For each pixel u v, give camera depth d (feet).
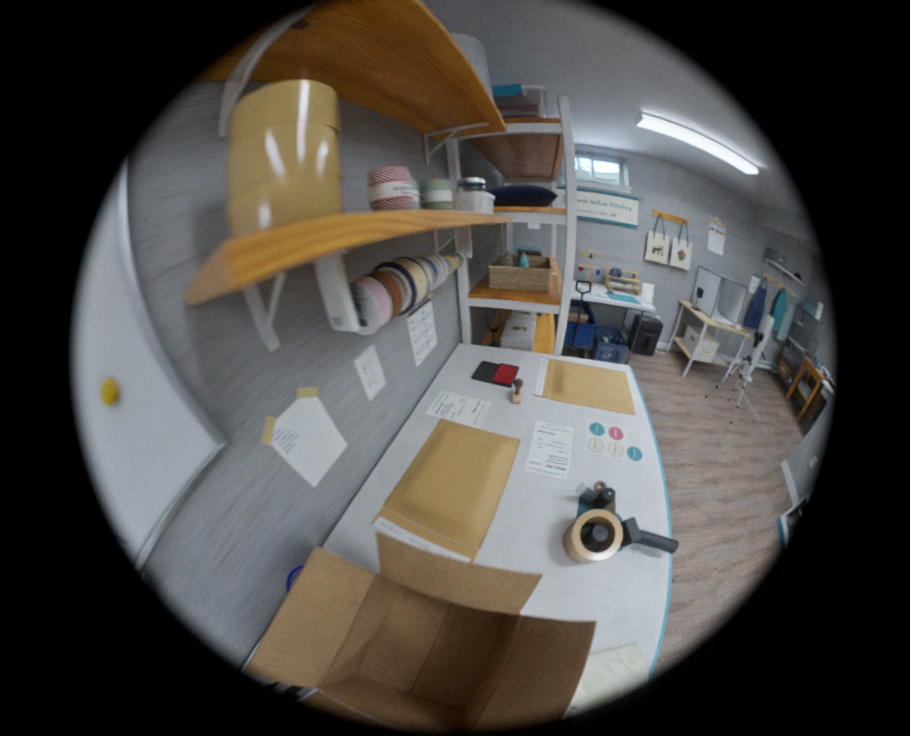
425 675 0.333
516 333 3.478
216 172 0.353
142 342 0.256
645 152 3.688
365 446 1.615
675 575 1.403
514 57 1.309
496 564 0.998
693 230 4.519
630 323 7.742
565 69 1.346
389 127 1.137
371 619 0.552
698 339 5.014
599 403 2.007
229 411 0.653
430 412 2.193
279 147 0.268
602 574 0.768
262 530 0.705
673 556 1.763
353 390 1.451
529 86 1.301
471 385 2.491
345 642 0.342
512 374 2.516
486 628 0.620
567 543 0.977
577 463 1.537
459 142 2.288
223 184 0.411
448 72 0.585
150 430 0.268
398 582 0.646
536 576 0.486
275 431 0.886
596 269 7.268
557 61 1.185
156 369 0.317
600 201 5.758
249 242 0.175
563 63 1.196
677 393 5.273
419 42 0.309
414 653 0.474
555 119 1.344
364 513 1.334
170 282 0.349
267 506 0.777
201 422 0.486
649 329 6.645
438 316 2.592
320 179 0.390
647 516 0.987
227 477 0.597
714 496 2.245
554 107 2.836
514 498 1.388
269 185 0.304
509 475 1.550
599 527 0.925
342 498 1.360
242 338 0.705
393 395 1.932
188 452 0.415
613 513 1.014
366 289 0.826
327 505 1.212
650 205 4.981
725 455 2.870
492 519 1.270
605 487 1.162
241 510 0.622
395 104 0.896
